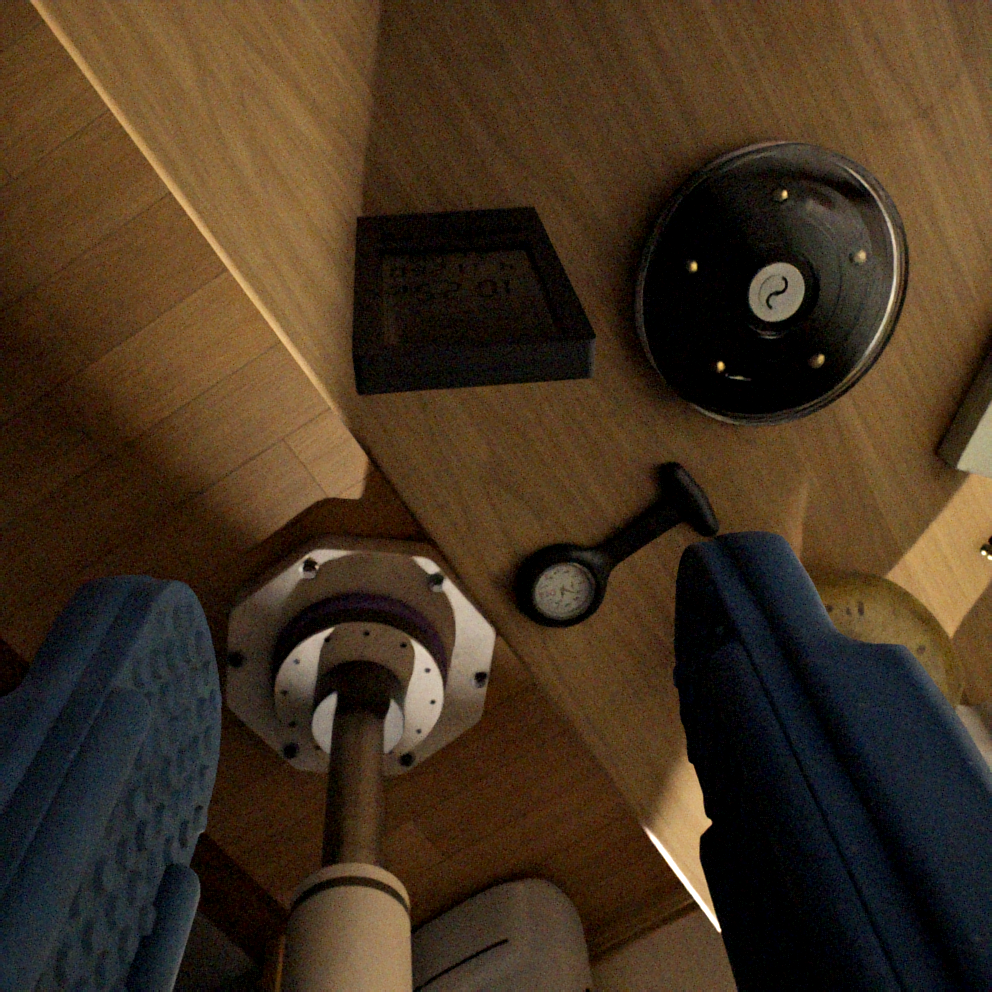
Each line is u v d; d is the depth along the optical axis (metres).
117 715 0.080
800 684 0.078
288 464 1.196
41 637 1.254
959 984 0.053
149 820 0.090
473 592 0.384
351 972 0.772
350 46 0.299
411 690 1.221
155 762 0.092
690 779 0.437
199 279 1.093
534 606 0.379
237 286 1.101
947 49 0.320
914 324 0.359
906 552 0.400
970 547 0.403
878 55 0.318
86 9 0.287
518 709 1.389
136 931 0.085
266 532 1.230
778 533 0.389
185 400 1.148
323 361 0.339
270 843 1.438
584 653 0.402
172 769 0.095
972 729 0.419
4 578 1.215
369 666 1.183
